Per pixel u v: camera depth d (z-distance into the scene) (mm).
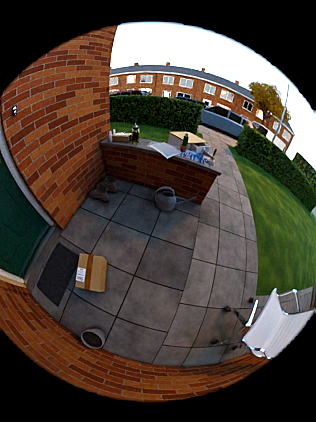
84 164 1171
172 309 819
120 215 1336
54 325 459
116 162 1460
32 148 492
